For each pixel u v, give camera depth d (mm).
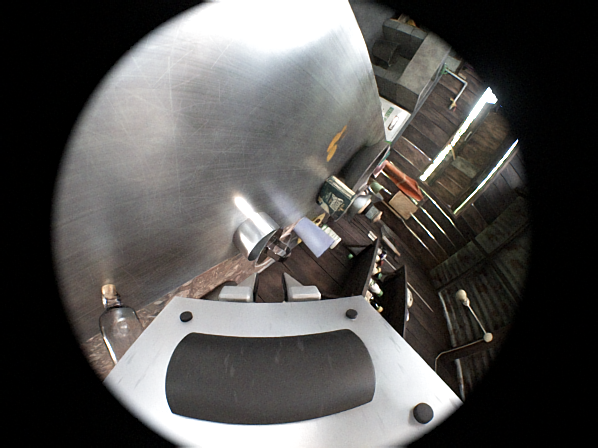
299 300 81
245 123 103
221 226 184
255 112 100
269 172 179
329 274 783
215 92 67
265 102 98
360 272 712
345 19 57
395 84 857
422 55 547
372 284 667
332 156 287
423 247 1597
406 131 1269
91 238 54
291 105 118
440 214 1343
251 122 106
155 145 63
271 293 575
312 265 776
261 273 617
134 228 84
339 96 149
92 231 53
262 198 213
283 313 64
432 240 1494
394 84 868
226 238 215
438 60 490
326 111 159
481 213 983
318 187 370
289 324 57
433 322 893
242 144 118
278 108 112
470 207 1065
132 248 91
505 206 744
